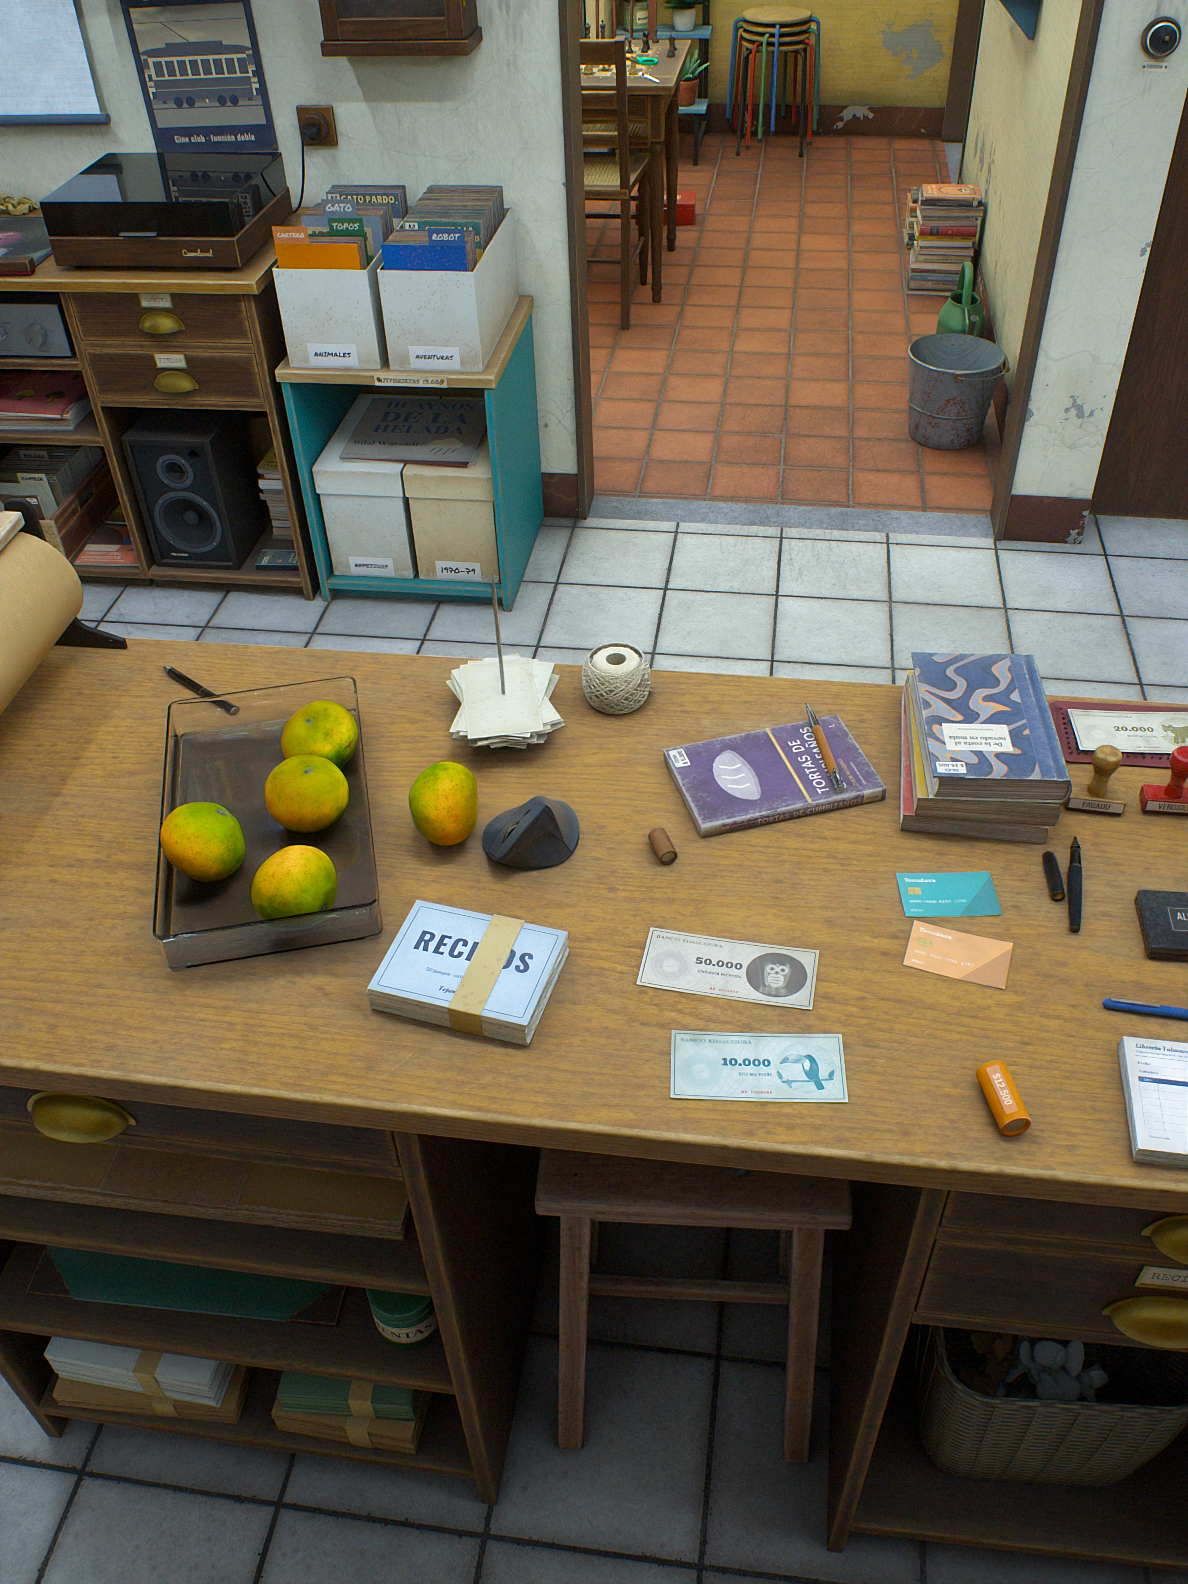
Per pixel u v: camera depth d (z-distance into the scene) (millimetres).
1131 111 2769
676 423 4046
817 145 6195
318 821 1270
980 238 4679
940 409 3778
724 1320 1908
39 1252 1645
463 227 2858
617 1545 1683
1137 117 2774
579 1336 1577
